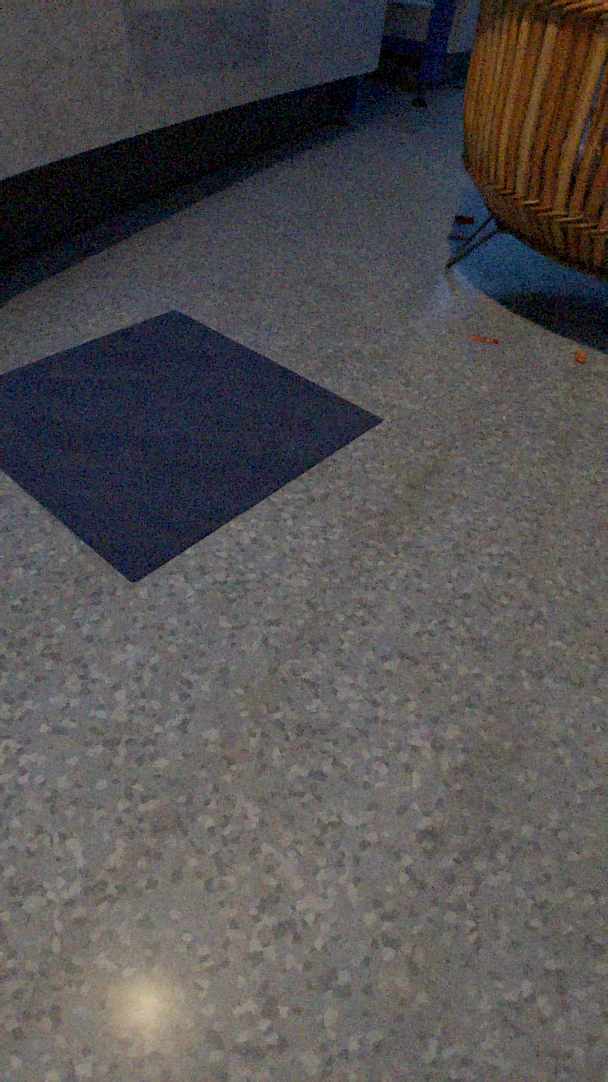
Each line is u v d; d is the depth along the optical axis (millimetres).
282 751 271
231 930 218
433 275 665
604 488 421
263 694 290
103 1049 186
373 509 388
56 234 647
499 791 263
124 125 565
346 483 404
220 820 247
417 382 501
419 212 823
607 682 307
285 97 990
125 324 536
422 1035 195
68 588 326
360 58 1018
